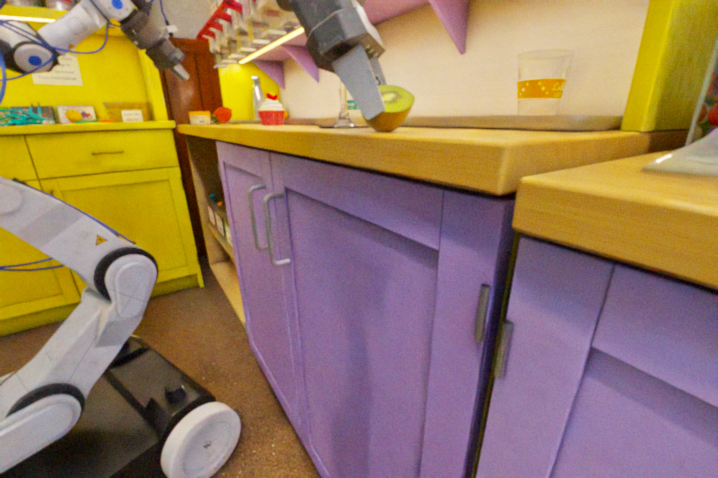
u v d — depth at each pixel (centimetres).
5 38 74.6
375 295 39.0
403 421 39.7
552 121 32.1
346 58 29.1
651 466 17.8
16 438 63.6
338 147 35.9
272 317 83.6
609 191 15.8
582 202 16.7
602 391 19.3
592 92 60.0
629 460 18.7
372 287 39.2
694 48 34.5
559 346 20.5
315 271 53.0
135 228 155.6
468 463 31.6
